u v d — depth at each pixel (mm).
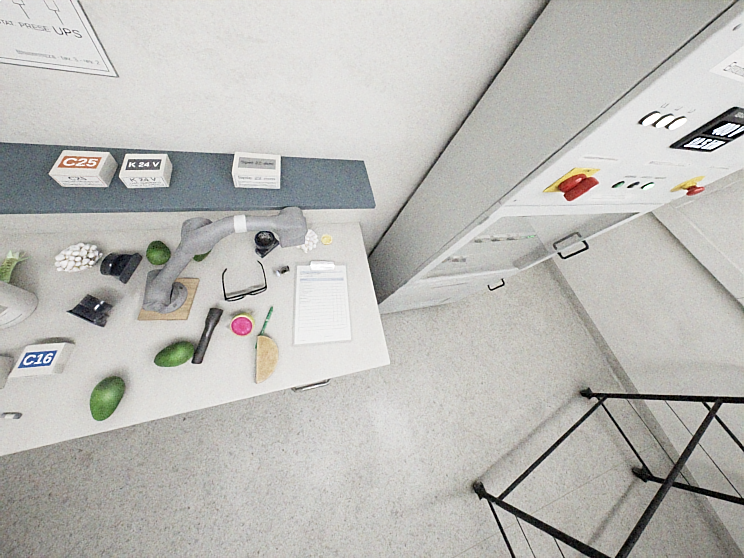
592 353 2189
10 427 631
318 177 789
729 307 1577
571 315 2364
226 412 1381
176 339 815
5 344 710
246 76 578
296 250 1096
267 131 714
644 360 1947
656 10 388
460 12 552
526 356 2016
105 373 729
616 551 1473
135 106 587
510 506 1222
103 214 869
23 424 639
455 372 1808
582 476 1644
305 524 1228
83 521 1075
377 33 555
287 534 1196
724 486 1604
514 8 566
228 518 1178
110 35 471
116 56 500
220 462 1271
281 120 693
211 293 916
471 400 1731
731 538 1580
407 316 1951
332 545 1213
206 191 661
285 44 539
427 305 1884
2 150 585
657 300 1876
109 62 503
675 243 1787
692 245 1679
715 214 1622
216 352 823
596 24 461
